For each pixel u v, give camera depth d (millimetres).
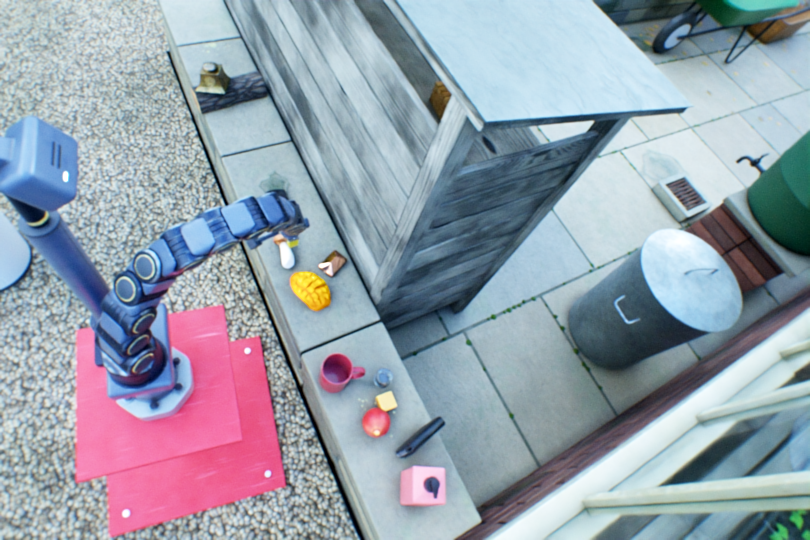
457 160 876
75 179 570
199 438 1041
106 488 1413
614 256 2449
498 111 722
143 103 2188
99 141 2033
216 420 1067
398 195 1068
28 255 1693
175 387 1034
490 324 2093
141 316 757
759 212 2200
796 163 2016
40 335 1591
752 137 3306
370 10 1386
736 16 3169
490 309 2131
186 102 2340
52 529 1334
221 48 1832
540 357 2062
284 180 1575
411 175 986
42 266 1710
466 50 795
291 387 1684
